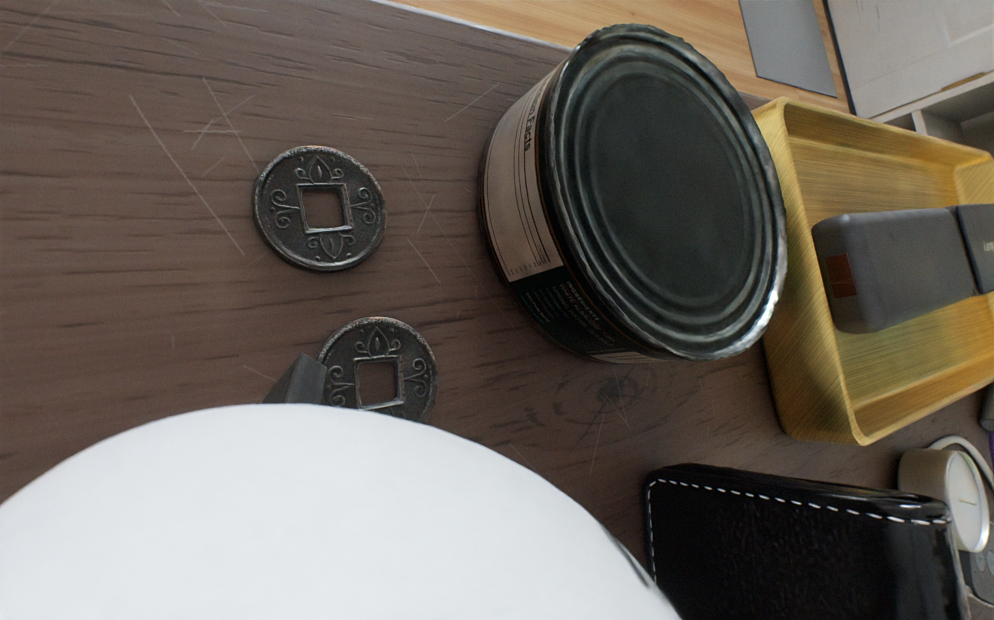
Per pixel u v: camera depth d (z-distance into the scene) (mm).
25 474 77
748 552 113
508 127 122
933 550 88
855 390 201
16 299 81
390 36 127
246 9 109
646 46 130
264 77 108
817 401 166
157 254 92
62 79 89
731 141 144
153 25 99
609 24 1076
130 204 91
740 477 120
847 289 188
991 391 282
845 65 1659
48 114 87
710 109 141
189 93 100
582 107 114
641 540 137
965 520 204
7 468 76
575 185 108
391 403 107
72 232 86
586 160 111
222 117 102
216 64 104
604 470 135
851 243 187
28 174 84
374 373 108
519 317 131
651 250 117
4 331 79
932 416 247
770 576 108
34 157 85
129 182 92
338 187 110
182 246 94
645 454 144
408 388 109
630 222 115
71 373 82
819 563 101
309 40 115
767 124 176
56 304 83
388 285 114
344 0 122
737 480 117
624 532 135
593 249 107
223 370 94
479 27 143
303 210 105
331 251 106
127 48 96
